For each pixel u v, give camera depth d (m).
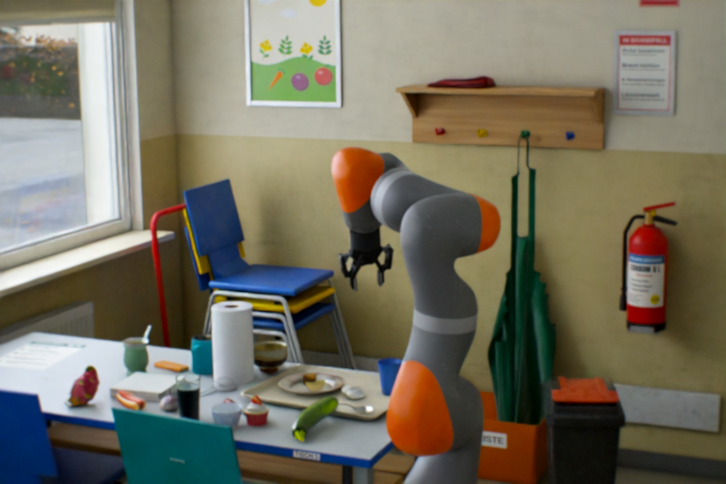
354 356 5.468
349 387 3.657
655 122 4.789
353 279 3.068
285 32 5.347
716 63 4.659
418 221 2.548
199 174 5.643
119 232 5.390
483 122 5.046
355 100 5.274
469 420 2.671
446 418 2.626
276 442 3.306
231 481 3.240
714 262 4.790
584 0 4.817
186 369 3.950
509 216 5.090
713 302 4.817
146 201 5.462
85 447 4.137
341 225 5.402
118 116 5.336
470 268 5.197
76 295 5.030
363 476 3.214
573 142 4.912
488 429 4.902
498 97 5.002
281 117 5.428
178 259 5.738
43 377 3.898
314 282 5.148
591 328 5.032
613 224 4.923
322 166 5.389
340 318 5.377
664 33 4.710
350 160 2.885
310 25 5.295
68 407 3.608
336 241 5.425
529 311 5.065
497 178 5.083
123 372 3.943
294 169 5.446
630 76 4.793
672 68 4.721
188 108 5.607
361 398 3.648
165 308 5.197
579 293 5.027
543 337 5.018
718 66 4.658
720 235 4.763
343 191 2.920
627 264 4.928
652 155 4.815
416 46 5.124
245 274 5.261
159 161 5.539
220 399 3.667
